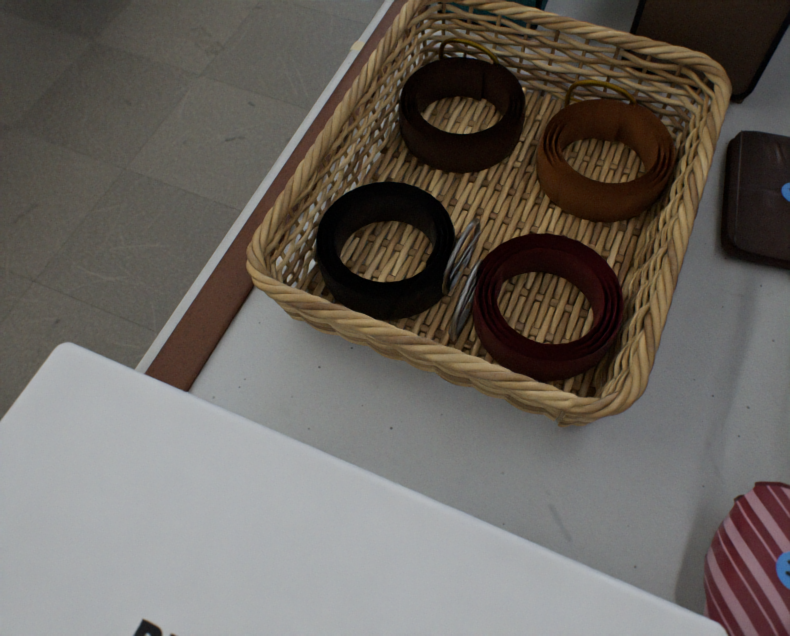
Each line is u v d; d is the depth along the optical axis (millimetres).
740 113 559
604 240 493
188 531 291
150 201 1454
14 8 1764
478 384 413
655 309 395
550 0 630
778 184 499
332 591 279
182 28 1716
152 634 272
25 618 276
